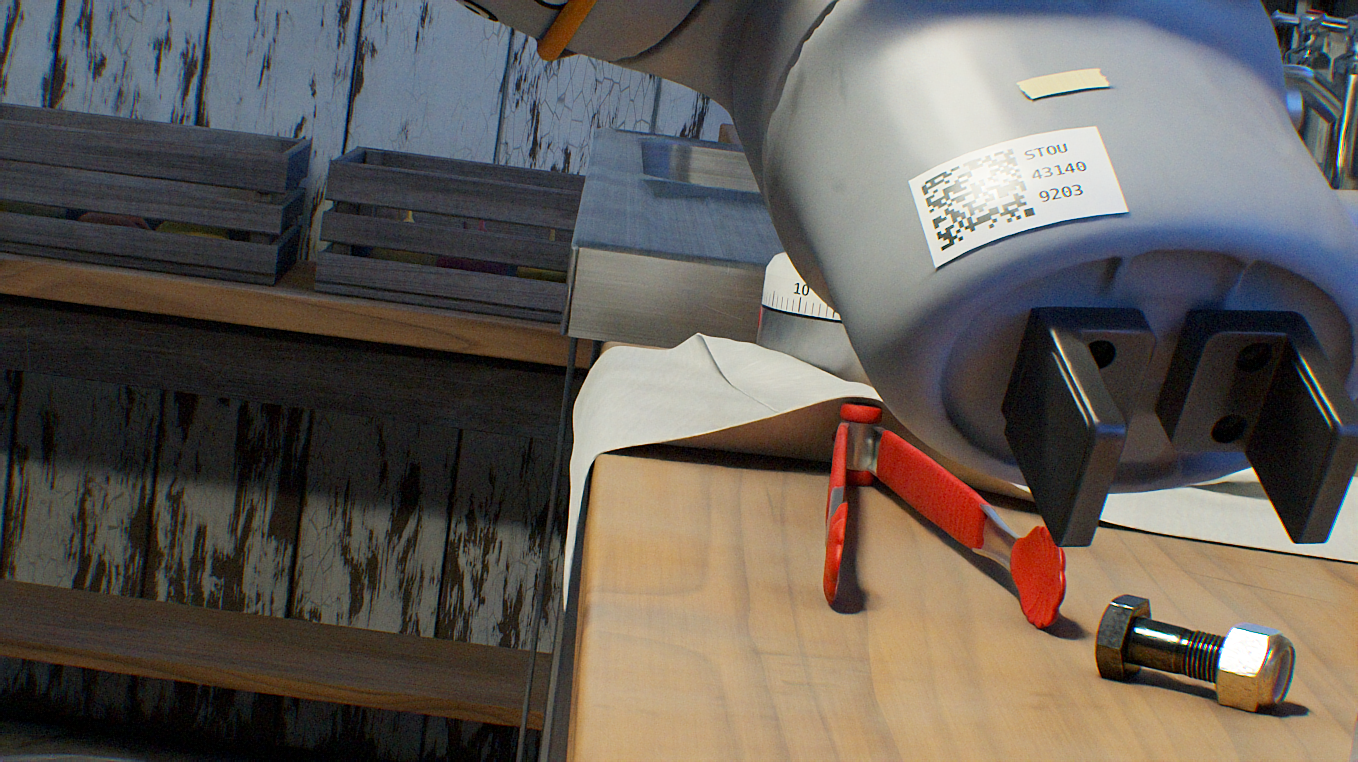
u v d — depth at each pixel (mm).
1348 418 391
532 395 3517
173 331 3501
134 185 3779
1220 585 1063
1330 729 851
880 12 427
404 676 3641
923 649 892
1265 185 406
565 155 3862
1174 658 871
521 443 3906
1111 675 881
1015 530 1123
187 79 3843
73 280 3452
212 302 3458
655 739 745
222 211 3498
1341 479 394
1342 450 391
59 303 3495
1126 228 395
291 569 3919
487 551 3922
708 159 2746
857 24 428
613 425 1237
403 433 3900
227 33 3832
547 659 3834
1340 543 1181
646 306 1596
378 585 3924
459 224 3793
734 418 1309
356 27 3834
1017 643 918
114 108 3846
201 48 3838
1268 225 402
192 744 3968
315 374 3510
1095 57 420
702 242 1780
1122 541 1130
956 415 410
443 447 3903
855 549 1041
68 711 3941
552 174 3785
